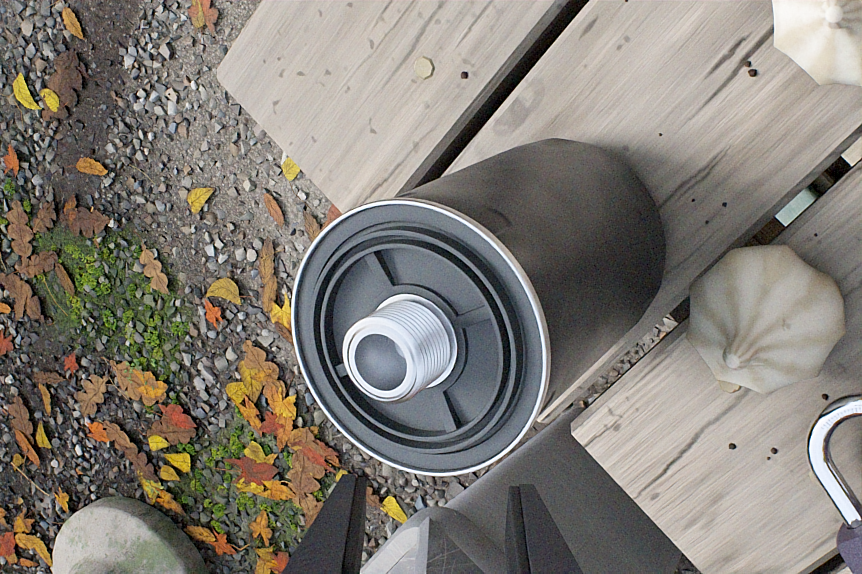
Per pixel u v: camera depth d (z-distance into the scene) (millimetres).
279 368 1569
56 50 1605
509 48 408
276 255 1522
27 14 1603
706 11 373
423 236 302
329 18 439
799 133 370
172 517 1753
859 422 387
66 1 1571
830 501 384
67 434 1811
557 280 311
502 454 311
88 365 1747
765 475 407
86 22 1562
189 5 1473
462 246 302
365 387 306
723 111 379
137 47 1536
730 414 407
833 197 371
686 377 411
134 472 1766
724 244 391
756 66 370
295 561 188
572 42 397
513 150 380
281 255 1518
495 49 411
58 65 1597
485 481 1140
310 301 330
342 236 318
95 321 1717
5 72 1662
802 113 368
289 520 1640
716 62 376
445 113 427
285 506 1638
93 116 1601
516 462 1187
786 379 367
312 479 1590
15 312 1780
